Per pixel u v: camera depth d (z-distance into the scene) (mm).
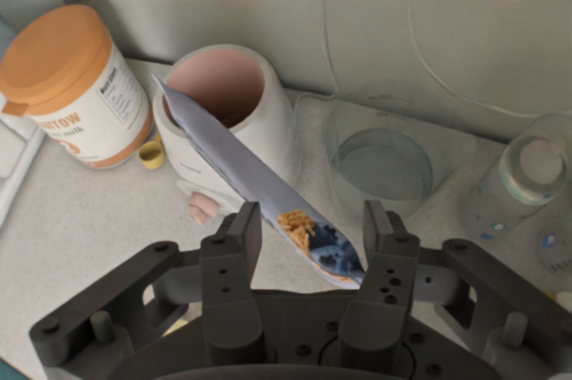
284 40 437
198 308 389
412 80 426
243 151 181
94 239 430
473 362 69
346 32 394
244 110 423
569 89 339
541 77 343
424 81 420
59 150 486
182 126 204
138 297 104
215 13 428
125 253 420
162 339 81
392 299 82
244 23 430
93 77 349
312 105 475
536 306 82
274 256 405
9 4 519
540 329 74
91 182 461
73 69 325
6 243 438
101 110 383
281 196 170
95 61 343
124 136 435
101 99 375
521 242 385
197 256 128
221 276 96
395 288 88
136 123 444
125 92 408
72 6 364
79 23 347
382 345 66
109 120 401
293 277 395
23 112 321
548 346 71
